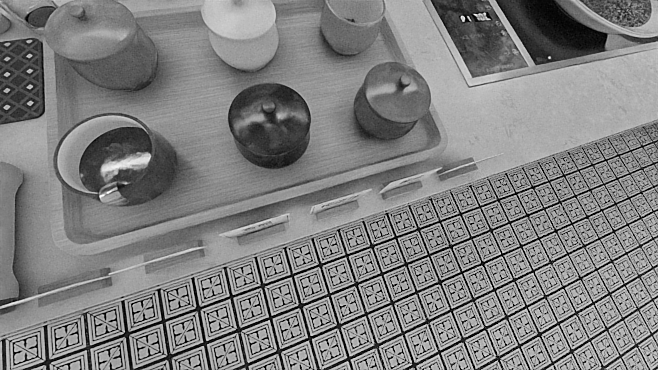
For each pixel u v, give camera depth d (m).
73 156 0.286
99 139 0.309
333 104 0.439
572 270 1.424
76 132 0.280
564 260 1.435
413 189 0.398
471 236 1.386
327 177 0.373
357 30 0.400
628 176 1.706
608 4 0.564
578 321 1.340
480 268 1.339
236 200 0.364
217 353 1.046
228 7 0.339
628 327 1.376
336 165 0.406
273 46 0.391
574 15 0.578
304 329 1.124
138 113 0.379
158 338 1.029
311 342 1.113
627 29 0.538
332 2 0.444
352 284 1.213
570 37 0.610
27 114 0.353
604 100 0.562
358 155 0.417
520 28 0.588
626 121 0.554
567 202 1.557
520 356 1.238
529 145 0.488
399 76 0.351
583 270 1.435
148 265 0.309
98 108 0.372
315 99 0.436
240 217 0.363
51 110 0.337
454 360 1.185
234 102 0.309
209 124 0.392
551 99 0.535
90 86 0.380
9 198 0.298
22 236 0.313
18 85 0.362
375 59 0.484
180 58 0.418
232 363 1.044
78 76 0.381
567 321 1.330
